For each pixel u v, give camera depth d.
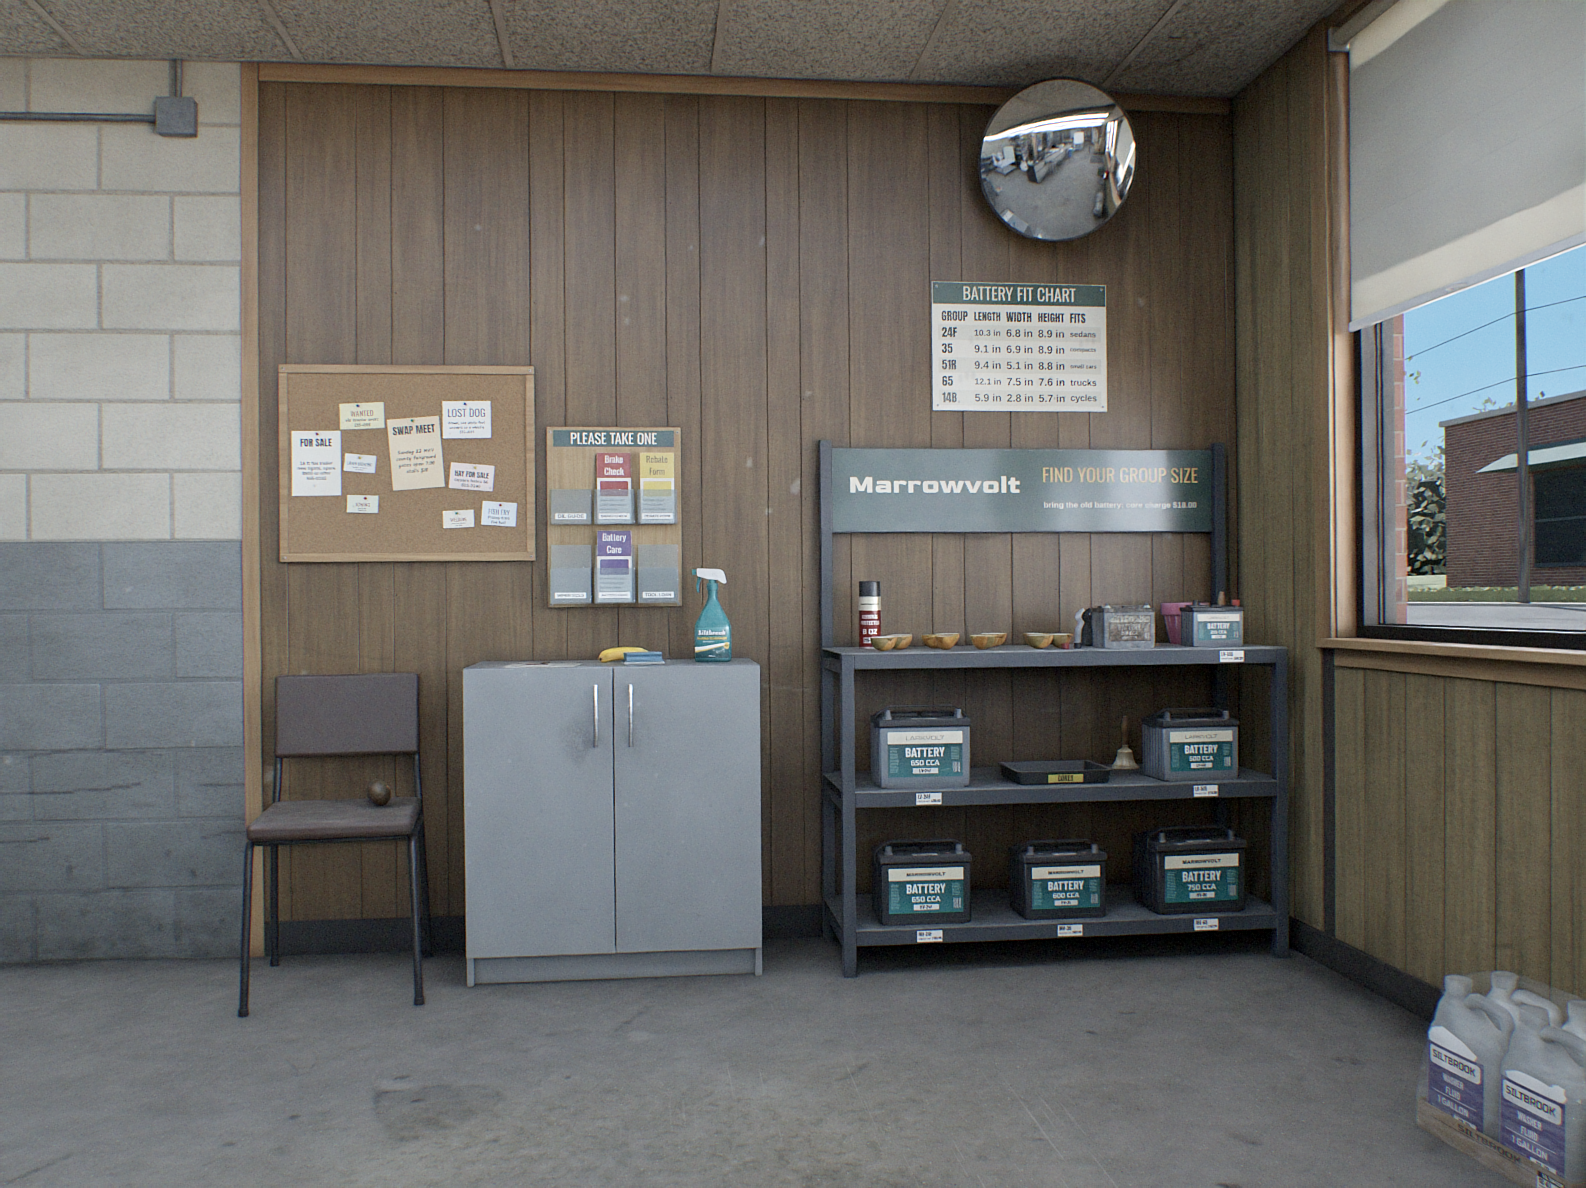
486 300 3.861
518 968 3.523
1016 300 4.041
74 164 3.728
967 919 3.612
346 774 3.818
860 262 3.989
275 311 3.792
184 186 3.762
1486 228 2.931
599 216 3.898
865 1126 2.541
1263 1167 2.332
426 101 3.840
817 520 3.975
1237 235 4.100
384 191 3.827
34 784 3.719
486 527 3.851
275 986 3.489
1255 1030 3.072
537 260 3.878
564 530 3.877
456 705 3.854
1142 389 4.091
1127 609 3.714
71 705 3.730
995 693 4.039
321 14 3.482
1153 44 3.731
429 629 3.844
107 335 3.740
